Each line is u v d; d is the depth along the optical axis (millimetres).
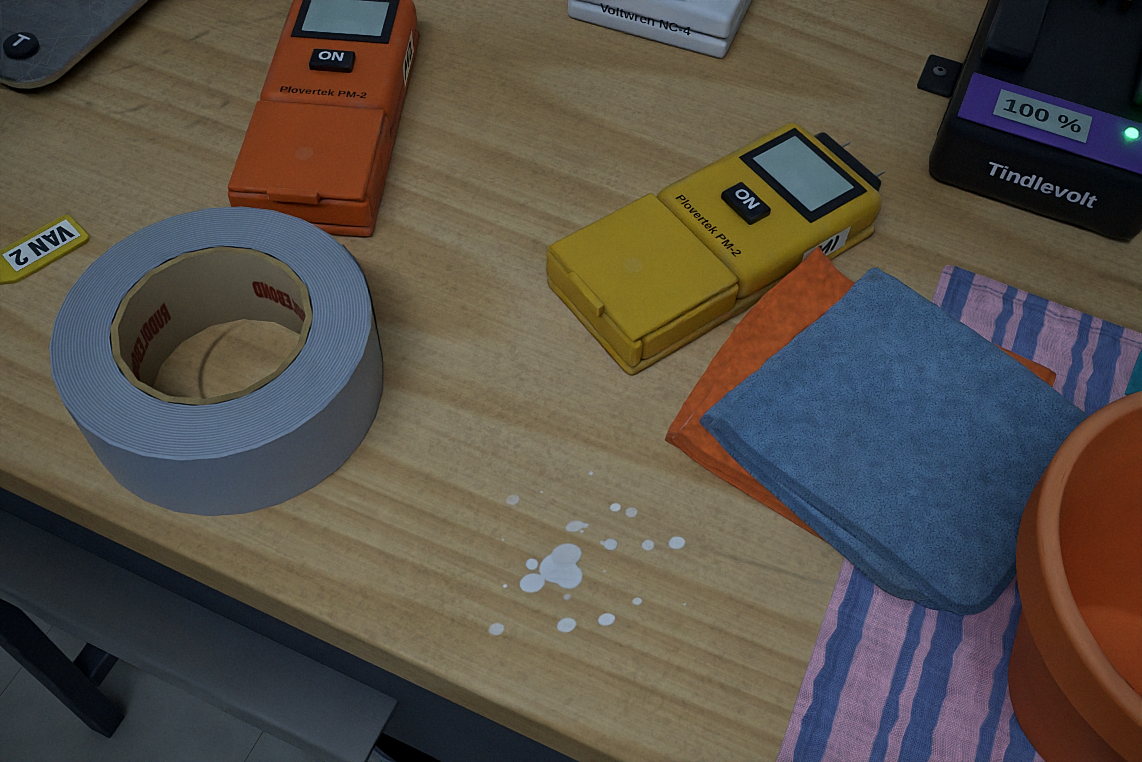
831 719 417
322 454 456
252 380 498
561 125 595
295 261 475
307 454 447
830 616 440
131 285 465
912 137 597
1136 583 423
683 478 475
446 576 447
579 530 460
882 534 447
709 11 606
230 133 585
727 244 511
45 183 562
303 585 444
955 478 462
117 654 531
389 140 566
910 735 415
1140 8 593
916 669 429
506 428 487
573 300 512
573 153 583
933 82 616
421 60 621
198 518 459
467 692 427
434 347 511
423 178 570
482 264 539
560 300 528
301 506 463
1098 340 522
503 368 505
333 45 581
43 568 539
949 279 540
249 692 507
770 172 536
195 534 455
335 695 508
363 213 530
